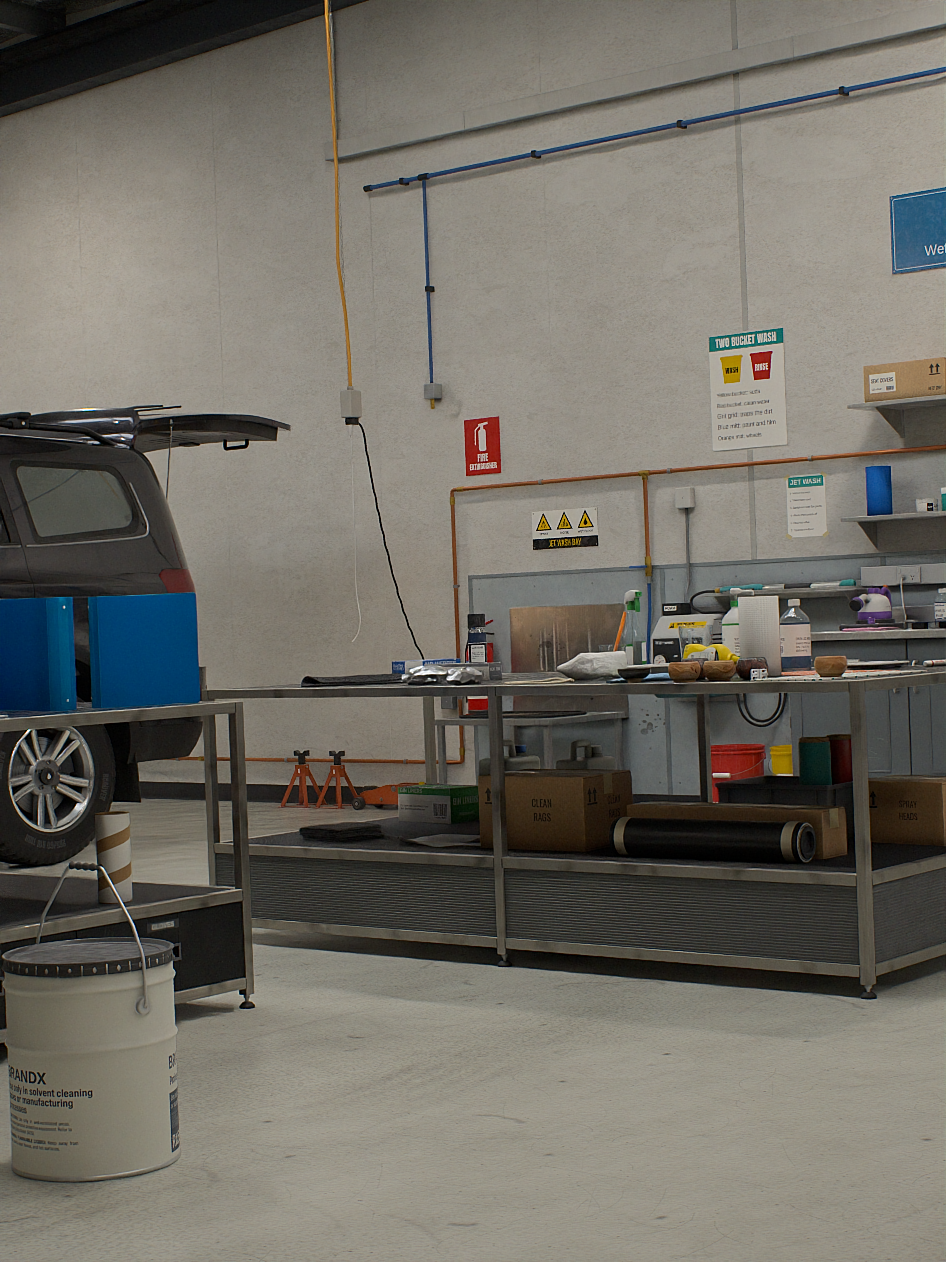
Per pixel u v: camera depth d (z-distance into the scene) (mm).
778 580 10462
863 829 5563
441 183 11702
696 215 10698
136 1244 3590
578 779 6377
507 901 6301
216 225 12772
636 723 11002
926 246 9923
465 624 11683
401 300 11901
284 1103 4611
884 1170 3877
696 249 10703
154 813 12147
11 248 13934
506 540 11493
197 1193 3901
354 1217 3703
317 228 12274
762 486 10506
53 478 13741
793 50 10265
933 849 6085
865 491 10159
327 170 12214
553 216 11242
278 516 12526
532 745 11419
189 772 13045
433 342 11767
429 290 11713
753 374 10515
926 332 9942
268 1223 3686
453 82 11630
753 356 10513
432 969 6315
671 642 10497
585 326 11135
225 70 12692
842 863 5833
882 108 10049
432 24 11710
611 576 11073
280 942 6975
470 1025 5419
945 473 9902
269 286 12520
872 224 10098
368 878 6638
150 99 13093
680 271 10765
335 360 12216
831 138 10219
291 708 12504
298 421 12407
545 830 6449
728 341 10598
